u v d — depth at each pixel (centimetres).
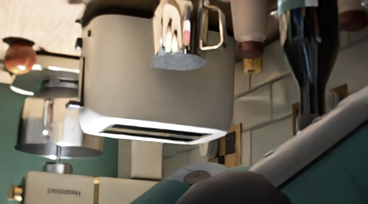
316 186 9.1
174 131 99.3
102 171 146.1
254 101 110.9
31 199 114.7
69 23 100.8
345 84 84.8
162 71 92.8
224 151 118.8
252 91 112.3
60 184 117.8
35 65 115.4
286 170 9.3
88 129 97.3
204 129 94.9
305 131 10.2
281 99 101.9
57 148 125.1
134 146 127.0
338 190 9.1
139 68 91.3
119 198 122.4
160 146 129.3
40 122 117.0
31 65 109.9
